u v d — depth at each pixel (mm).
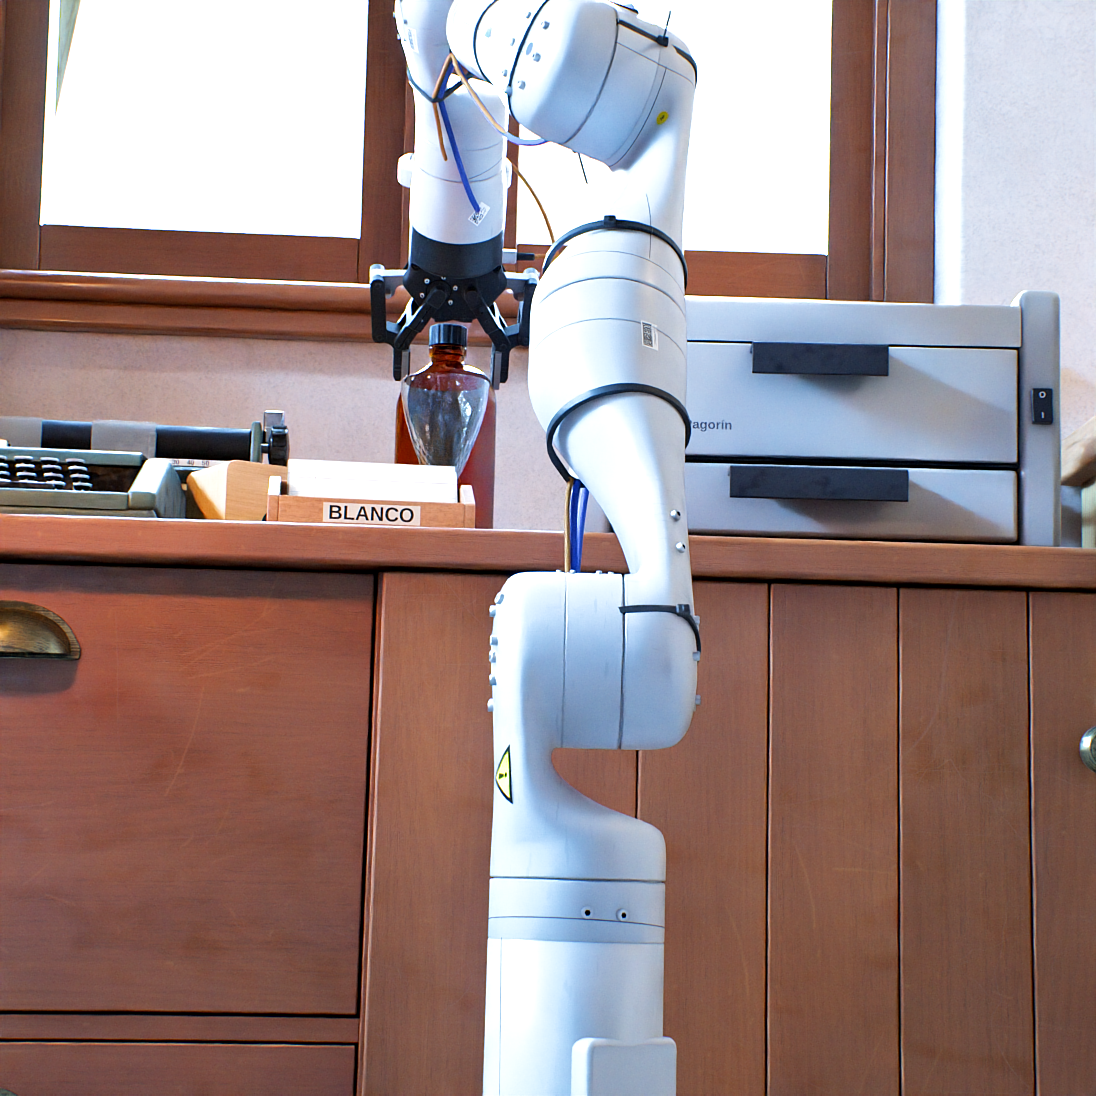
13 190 2359
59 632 1628
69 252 2352
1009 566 1641
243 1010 1605
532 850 1188
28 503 1715
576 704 1202
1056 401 1748
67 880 1614
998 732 1633
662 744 1224
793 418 1742
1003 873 1619
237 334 2191
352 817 1627
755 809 1619
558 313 1332
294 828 1625
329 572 1653
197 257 2356
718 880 1611
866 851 1618
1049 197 2260
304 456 2195
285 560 1624
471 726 1620
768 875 1613
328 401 2203
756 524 1730
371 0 2404
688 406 1743
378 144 2381
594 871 1182
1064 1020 1606
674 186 1406
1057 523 1734
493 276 1882
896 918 1612
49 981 1603
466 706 1622
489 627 1631
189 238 2359
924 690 1636
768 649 1641
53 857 1616
